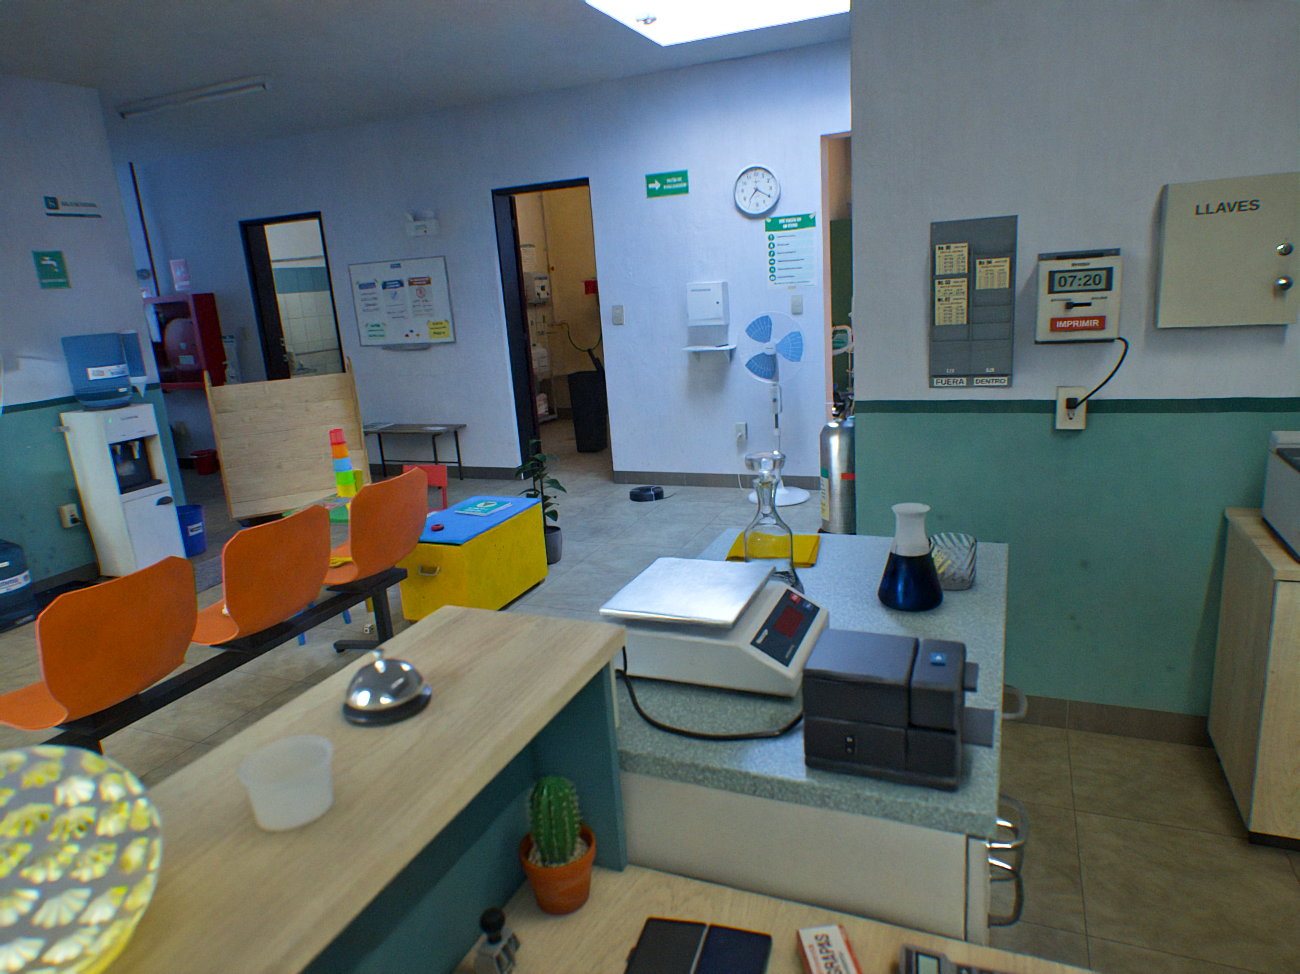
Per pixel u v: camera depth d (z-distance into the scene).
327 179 6.463
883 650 0.978
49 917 0.538
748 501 5.426
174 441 7.881
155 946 0.541
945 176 2.372
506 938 0.888
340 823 0.653
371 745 0.763
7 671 3.633
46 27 3.663
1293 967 1.722
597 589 4.088
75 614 2.109
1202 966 1.740
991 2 2.226
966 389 2.492
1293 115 2.043
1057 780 2.377
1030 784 2.368
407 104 5.690
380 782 0.704
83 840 0.495
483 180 5.946
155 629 2.325
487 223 6.018
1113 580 2.465
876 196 2.455
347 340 6.781
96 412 4.488
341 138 6.321
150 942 0.545
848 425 2.907
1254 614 2.020
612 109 5.456
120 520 4.602
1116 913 1.893
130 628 2.250
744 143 5.185
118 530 4.631
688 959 0.900
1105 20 2.141
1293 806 1.962
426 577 3.701
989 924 1.181
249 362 7.259
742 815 0.998
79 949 0.526
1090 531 2.456
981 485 2.543
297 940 0.540
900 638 1.005
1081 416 2.354
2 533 4.359
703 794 1.013
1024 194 2.307
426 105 5.764
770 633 1.185
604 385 7.177
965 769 0.956
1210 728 2.412
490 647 0.951
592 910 0.989
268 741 0.783
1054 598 2.543
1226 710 2.245
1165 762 2.423
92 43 3.925
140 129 5.864
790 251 5.236
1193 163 2.143
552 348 9.372
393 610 4.009
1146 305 2.260
